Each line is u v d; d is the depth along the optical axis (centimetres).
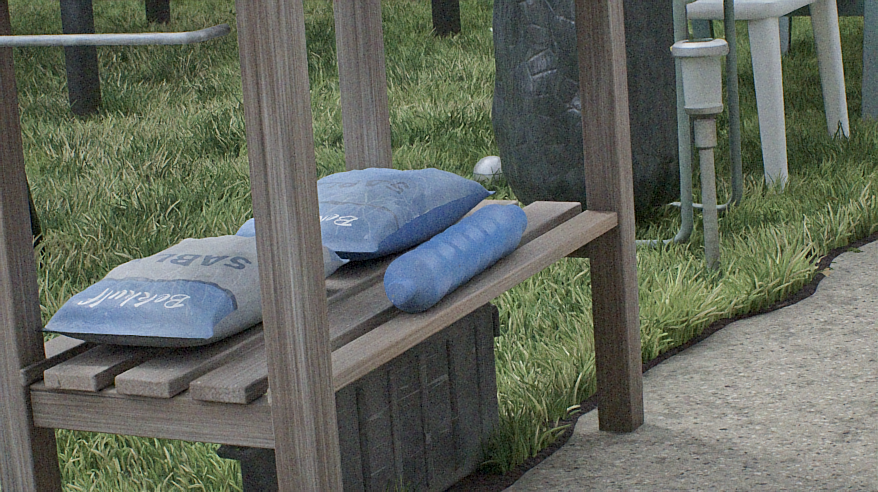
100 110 548.5
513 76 376.0
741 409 281.9
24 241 217.0
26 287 217.5
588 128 269.0
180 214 415.0
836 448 263.8
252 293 222.2
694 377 297.4
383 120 283.9
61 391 216.6
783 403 283.0
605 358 275.1
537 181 376.9
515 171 381.6
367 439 241.9
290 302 201.7
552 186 375.3
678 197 383.1
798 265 335.3
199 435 210.6
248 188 426.0
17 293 216.2
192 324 213.7
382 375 244.4
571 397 286.1
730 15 384.9
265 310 203.0
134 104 545.0
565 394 282.2
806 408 280.2
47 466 221.5
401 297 224.6
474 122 496.1
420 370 251.0
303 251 200.8
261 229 201.2
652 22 370.1
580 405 286.8
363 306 232.6
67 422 217.2
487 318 264.3
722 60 562.2
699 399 287.5
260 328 226.5
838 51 442.4
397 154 447.7
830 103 445.0
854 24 619.4
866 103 465.5
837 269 349.8
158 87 570.8
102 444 276.7
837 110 444.9
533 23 371.4
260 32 196.6
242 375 209.7
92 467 278.5
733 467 260.0
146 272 223.6
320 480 205.1
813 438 268.2
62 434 292.6
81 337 219.3
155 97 563.4
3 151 213.4
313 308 202.8
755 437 270.3
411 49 589.5
